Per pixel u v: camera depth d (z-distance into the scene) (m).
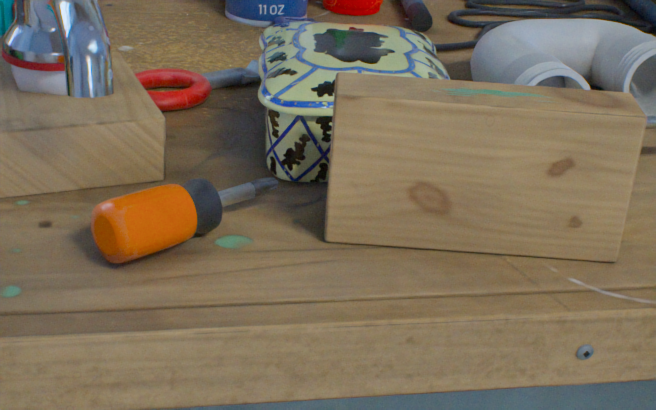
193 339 0.415
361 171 0.470
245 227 0.496
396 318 0.431
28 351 0.403
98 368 0.412
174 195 0.455
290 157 0.536
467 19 0.857
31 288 0.433
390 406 0.512
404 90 0.464
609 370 0.462
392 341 0.433
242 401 0.432
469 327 0.437
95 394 0.417
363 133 0.462
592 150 0.462
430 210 0.477
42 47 0.524
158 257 0.464
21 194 0.508
